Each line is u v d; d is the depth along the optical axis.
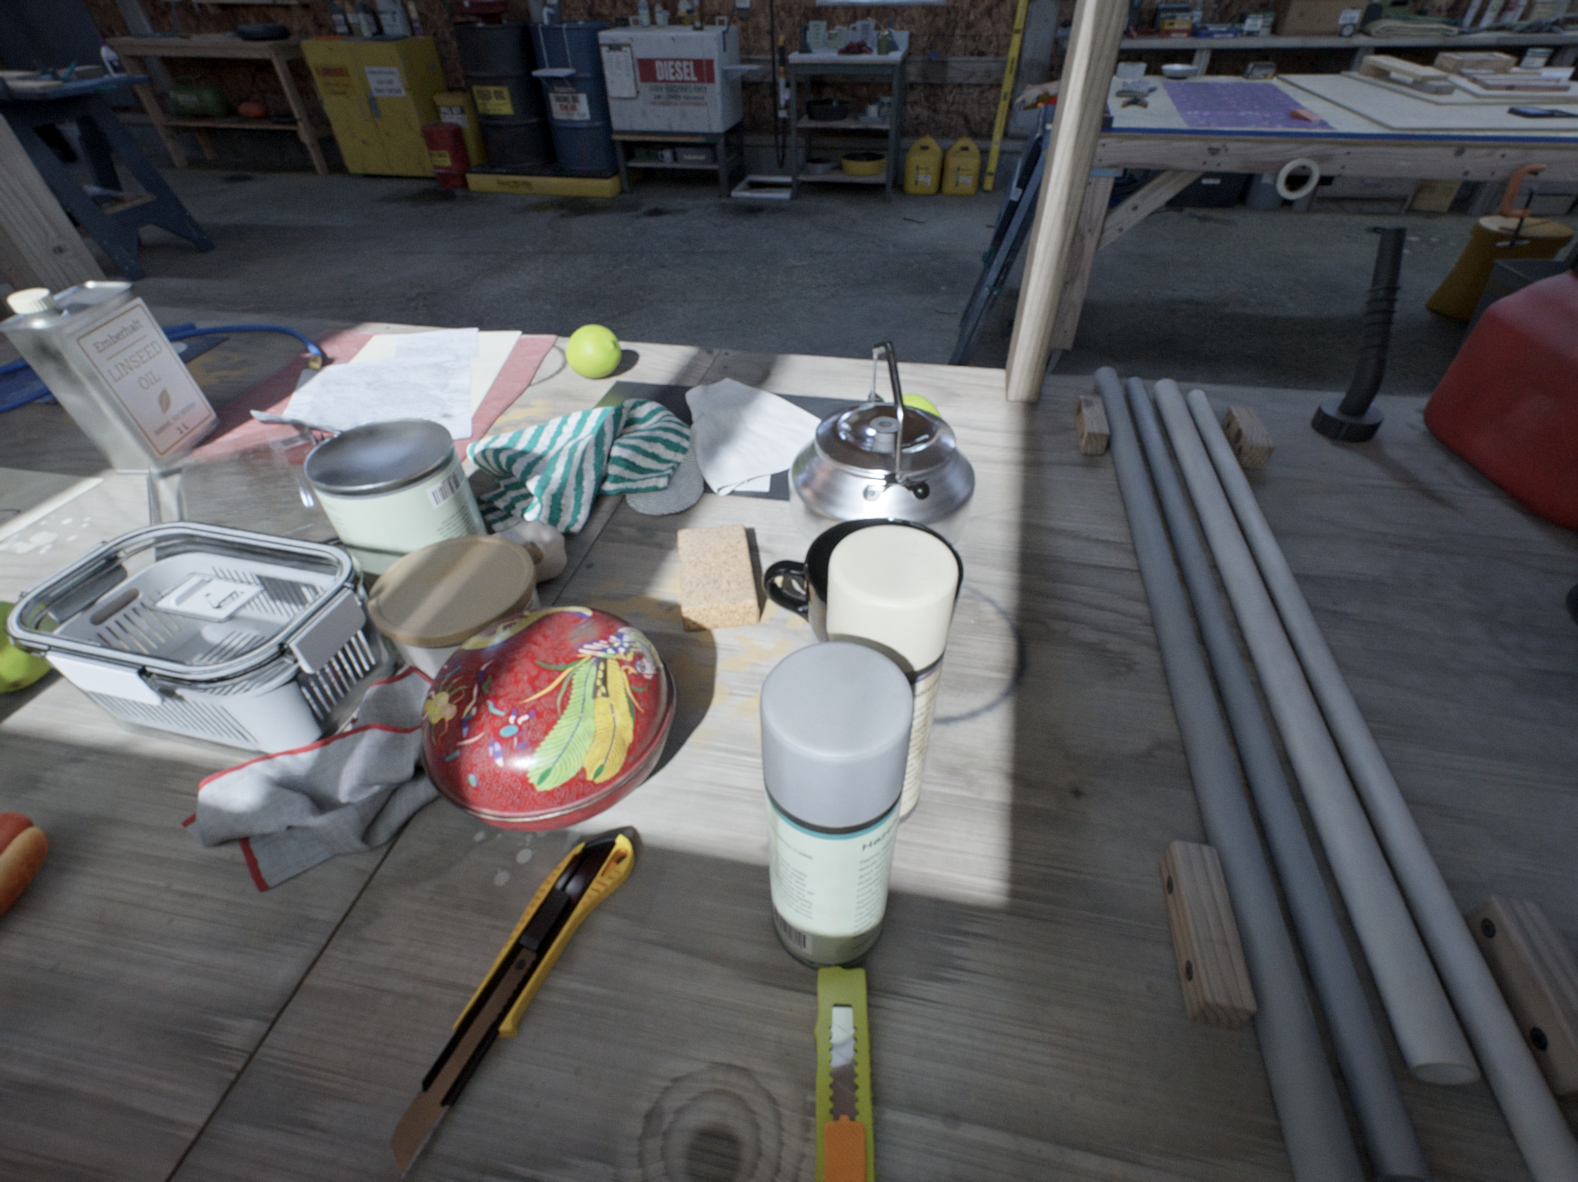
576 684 0.427
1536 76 2.692
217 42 5.723
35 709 0.554
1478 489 0.749
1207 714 0.502
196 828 0.472
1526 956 0.380
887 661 0.309
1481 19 4.700
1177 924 0.409
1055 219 0.765
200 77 6.127
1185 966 0.392
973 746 0.517
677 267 4.358
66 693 0.566
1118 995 0.394
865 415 0.693
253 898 0.441
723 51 5.087
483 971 0.407
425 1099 0.355
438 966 0.410
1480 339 0.757
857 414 0.691
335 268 4.401
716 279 4.191
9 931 0.429
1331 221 4.853
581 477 0.725
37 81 3.915
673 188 5.802
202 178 6.172
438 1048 0.379
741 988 0.398
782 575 0.565
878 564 0.358
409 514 0.581
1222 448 0.778
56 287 1.097
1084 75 0.684
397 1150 0.340
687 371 0.986
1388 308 0.778
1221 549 0.648
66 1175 0.344
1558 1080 0.356
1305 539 0.691
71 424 0.890
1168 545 0.687
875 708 0.290
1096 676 0.565
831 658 0.311
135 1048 0.382
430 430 0.623
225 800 0.448
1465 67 2.893
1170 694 0.551
